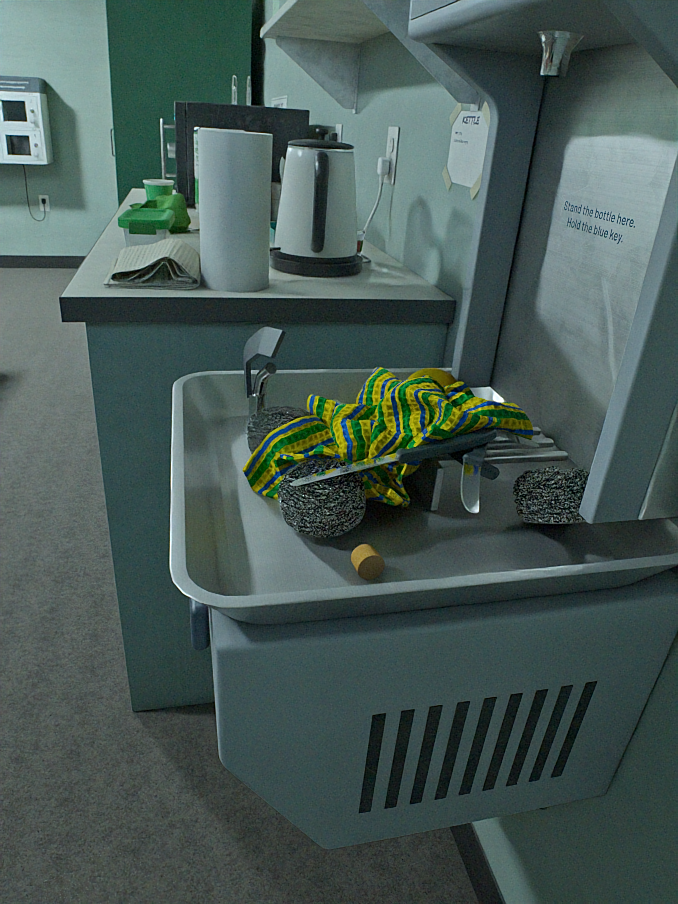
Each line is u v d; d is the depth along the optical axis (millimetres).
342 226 1114
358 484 584
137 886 1022
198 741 1284
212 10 3083
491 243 745
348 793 579
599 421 613
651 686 608
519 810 661
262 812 1157
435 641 507
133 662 1273
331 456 620
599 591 553
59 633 1521
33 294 4251
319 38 1483
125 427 1038
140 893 1013
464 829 1085
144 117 3239
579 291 635
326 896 1031
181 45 3125
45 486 2108
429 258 1155
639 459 530
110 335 964
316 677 497
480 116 928
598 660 568
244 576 529
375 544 582
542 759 622
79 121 4560
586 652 558
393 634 494
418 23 601
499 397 862
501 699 562
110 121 4605
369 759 559
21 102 4413
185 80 3201
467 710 557
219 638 473
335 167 1069
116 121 3219
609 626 549
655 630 567
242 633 479
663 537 568
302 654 482
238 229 943
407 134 1236
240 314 973
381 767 571
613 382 590
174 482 571
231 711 494
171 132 3300
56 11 4217
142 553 1158
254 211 942
